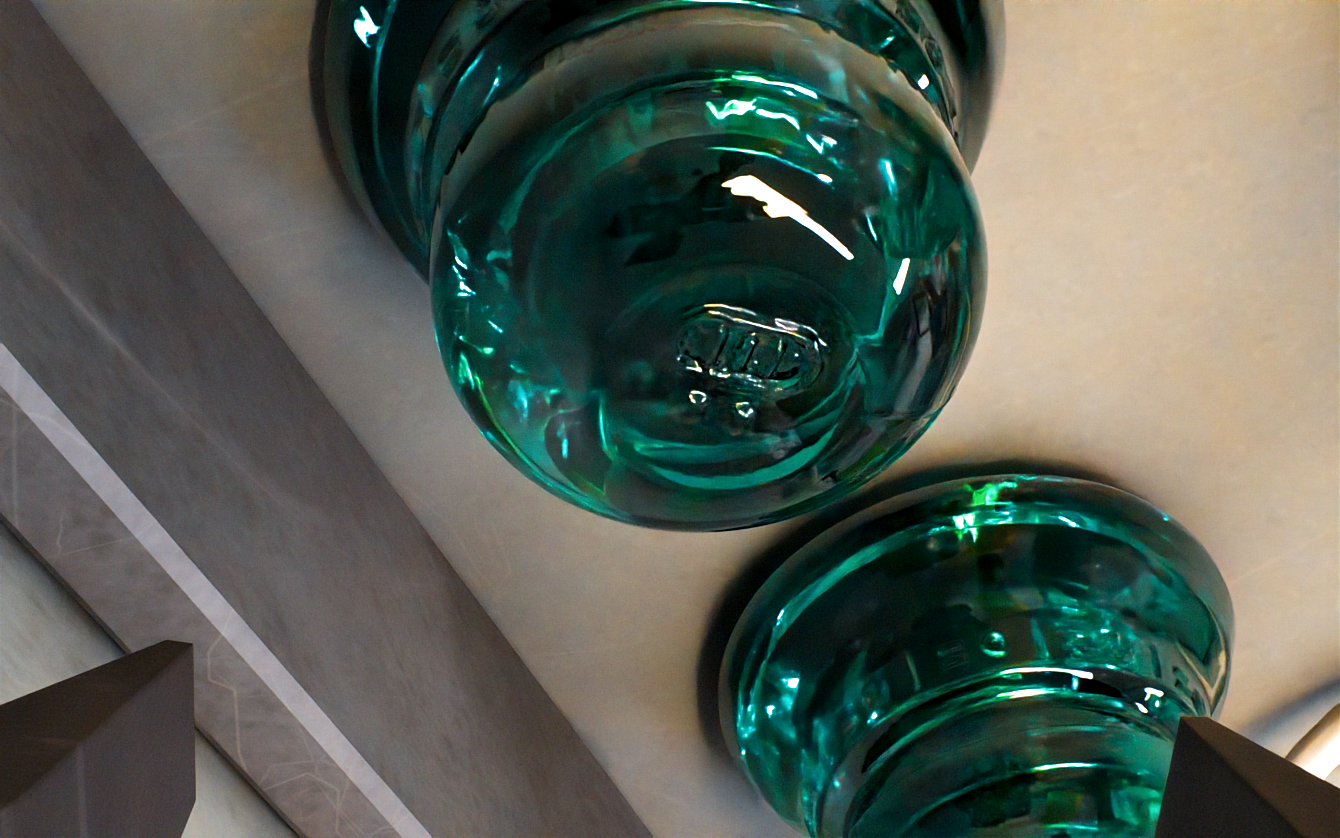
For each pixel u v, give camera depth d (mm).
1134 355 279
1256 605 314
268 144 244
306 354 265
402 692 252
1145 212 263
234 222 251
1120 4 243
